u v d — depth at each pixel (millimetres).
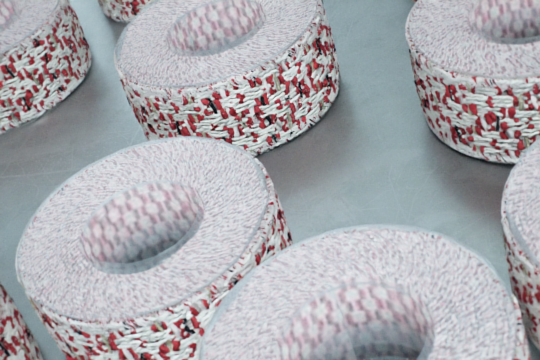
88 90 515
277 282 316
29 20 502
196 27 473
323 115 445
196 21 472
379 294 313
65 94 513
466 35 393
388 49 473
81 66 522
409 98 439
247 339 301
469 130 388
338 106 448
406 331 320
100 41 552
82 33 532
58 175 464
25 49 488
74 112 502
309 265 318
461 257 303
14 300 405
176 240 393
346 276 310
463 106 381
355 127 434
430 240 313
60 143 484
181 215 383
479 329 294
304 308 308
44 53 496
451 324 290
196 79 419
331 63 446
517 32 429
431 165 402
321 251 322
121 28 557
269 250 342
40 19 500
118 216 378
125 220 381
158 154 385
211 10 471
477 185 386
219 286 323
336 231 325
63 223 367
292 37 424
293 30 428
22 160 481
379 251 315
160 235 391
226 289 326
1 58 483
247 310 310
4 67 486
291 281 315
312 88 434
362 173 409
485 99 373
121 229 382
